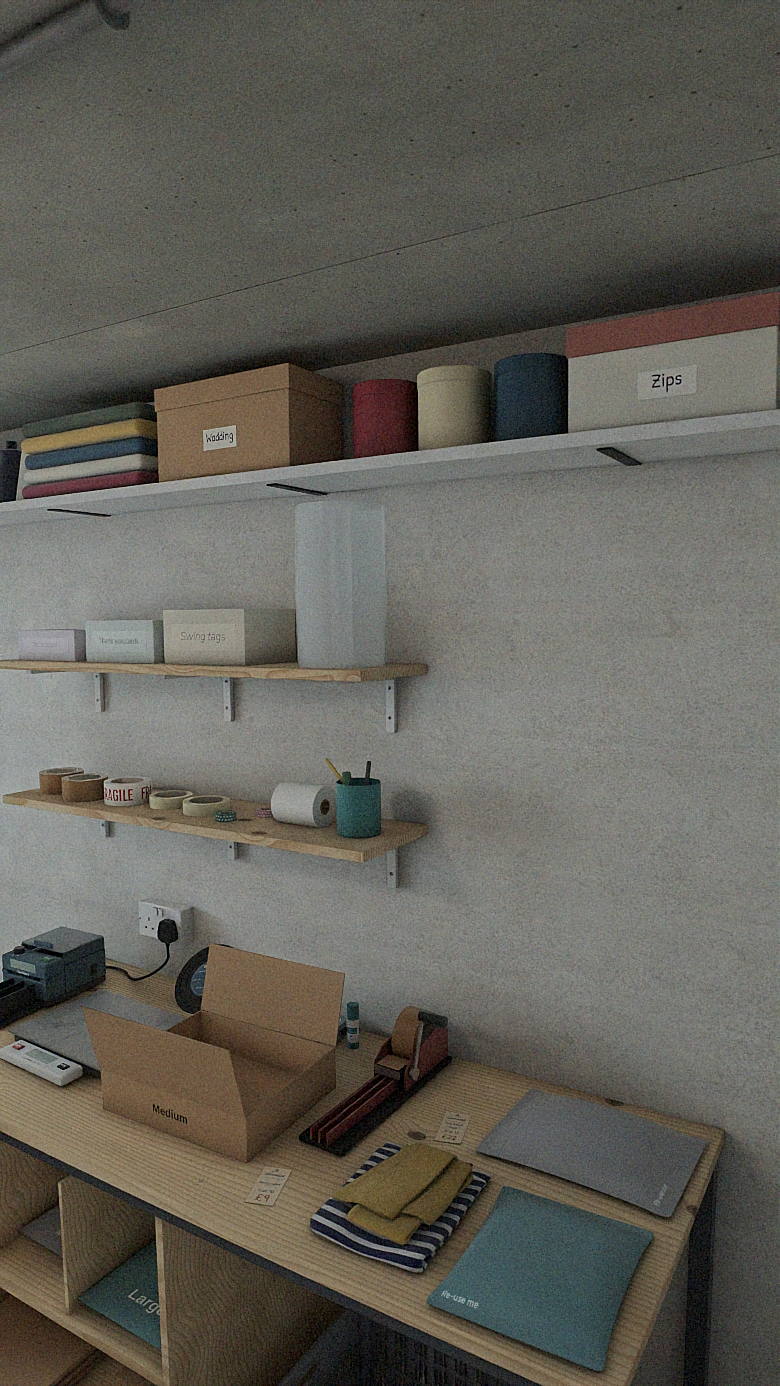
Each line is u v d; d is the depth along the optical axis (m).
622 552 1.512
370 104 0.861
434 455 1.462
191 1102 1.467
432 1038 1.684
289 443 1.630
